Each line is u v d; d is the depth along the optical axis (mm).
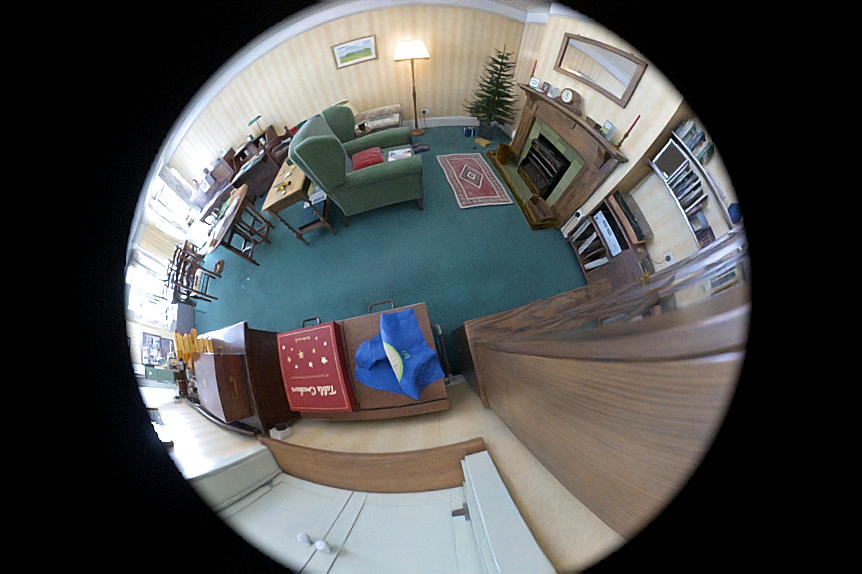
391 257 1522
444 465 310
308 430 508
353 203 1312
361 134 1306
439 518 176
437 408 567
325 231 1604
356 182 1100
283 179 943
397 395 578
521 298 1441
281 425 420
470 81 1385
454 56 931
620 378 82
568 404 151
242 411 300
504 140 2140
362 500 227
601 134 577
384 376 574
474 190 1744
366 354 536
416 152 1932
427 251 1539
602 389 101
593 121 558
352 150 1287
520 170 1822
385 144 1346
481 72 1205
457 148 1996
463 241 1571
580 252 1421
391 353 541
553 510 85
